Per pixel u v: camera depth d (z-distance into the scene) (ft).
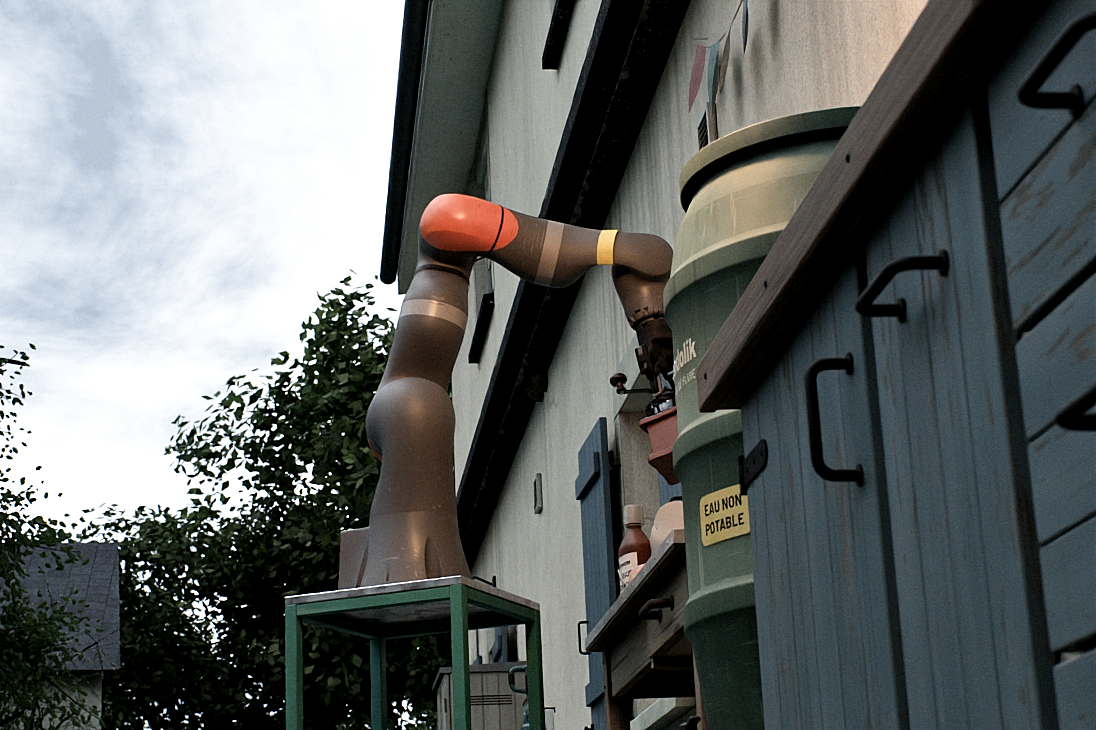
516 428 35.865
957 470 5.389
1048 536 4.736
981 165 5.207
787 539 7.311
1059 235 4.643
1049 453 4.722
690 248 9.731
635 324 13.737
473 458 38.349
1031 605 4.891
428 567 12.825
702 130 19.272
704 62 18.462
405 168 47.151
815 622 6.923
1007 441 5.007
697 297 9.612
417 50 41.105
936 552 5.579
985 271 5.148
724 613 9.098
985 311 5.152
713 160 9.751
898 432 5.921
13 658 63.670
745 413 7.984
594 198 25.332
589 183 24.908
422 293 13.481
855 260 6.378
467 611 12.318
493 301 41.290
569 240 13.712
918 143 5.628
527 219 13.726
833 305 6.631
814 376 6.391
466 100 42.838
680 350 9.768
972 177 5.240
